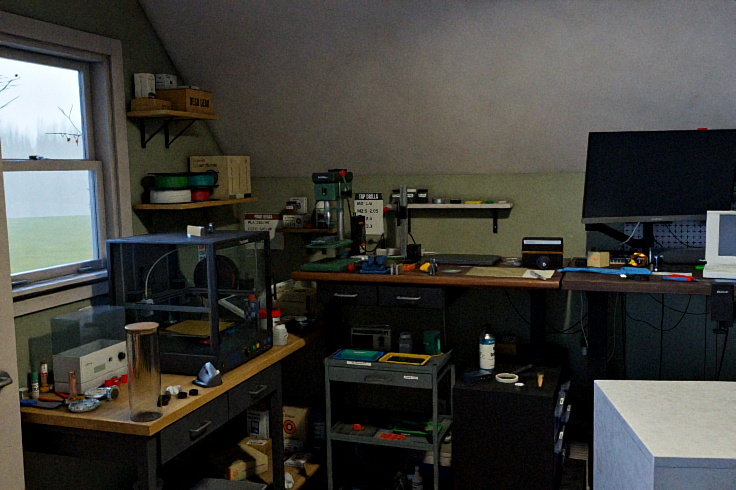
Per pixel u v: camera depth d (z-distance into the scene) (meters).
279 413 3.149
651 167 2.857
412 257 3.422
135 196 3.183
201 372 2.655
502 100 3.171
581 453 3.543
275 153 3.782
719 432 1.909
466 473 2.877
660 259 3.049
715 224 2.869
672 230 3.279
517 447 2.797
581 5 2.735
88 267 2.950
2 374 2.288
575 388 3.519
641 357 3.403
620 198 2.879
